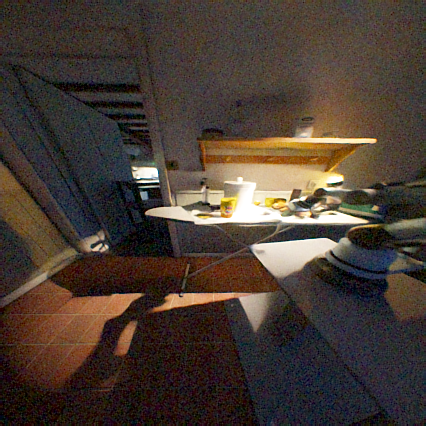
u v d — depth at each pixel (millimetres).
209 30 581
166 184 939
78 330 723
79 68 1396
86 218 1260
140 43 586
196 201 1031
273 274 392
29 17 547
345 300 312
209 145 752
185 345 663
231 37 592
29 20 553
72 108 1079
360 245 309
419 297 321
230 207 597
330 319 270
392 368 202
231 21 568
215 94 696
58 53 691
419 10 557
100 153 1366
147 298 913
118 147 1642
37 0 535
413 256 957
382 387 184
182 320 777
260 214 697
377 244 275
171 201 1026
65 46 653
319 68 647
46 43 638
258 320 772
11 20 553
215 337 699
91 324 754
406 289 344
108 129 1472
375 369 201
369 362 208
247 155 842
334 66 644
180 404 494
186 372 573
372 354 218
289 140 660
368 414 470
